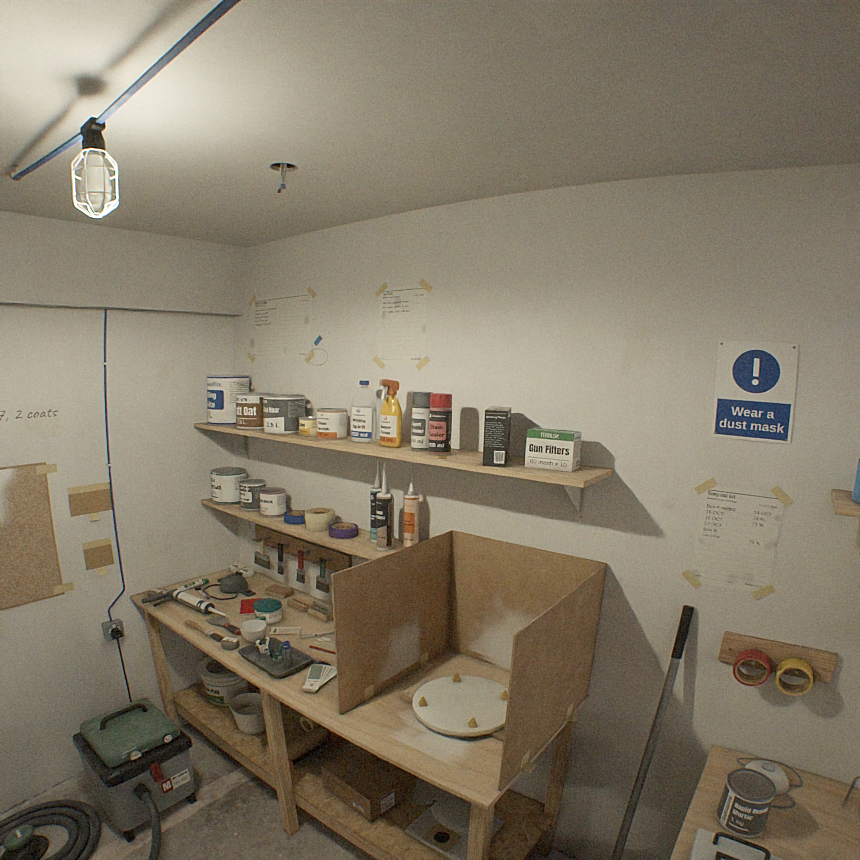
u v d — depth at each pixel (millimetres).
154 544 2191
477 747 1315
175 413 2221
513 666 1084
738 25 632
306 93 900
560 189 1457
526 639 1117
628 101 896
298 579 2211
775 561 1245
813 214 1097
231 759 2134
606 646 1535
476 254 1641
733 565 1307
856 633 1134
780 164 1095
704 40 673
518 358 1603
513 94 907
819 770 1194
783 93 790
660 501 1408
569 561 1566
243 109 950
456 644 1843
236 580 2255
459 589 1807
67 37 677
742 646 1288
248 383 2288
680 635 1359
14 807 1715
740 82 775
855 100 783
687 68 754
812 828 1028
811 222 1103
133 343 2016
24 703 1729
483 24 679
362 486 2026
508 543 1679
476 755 1281
